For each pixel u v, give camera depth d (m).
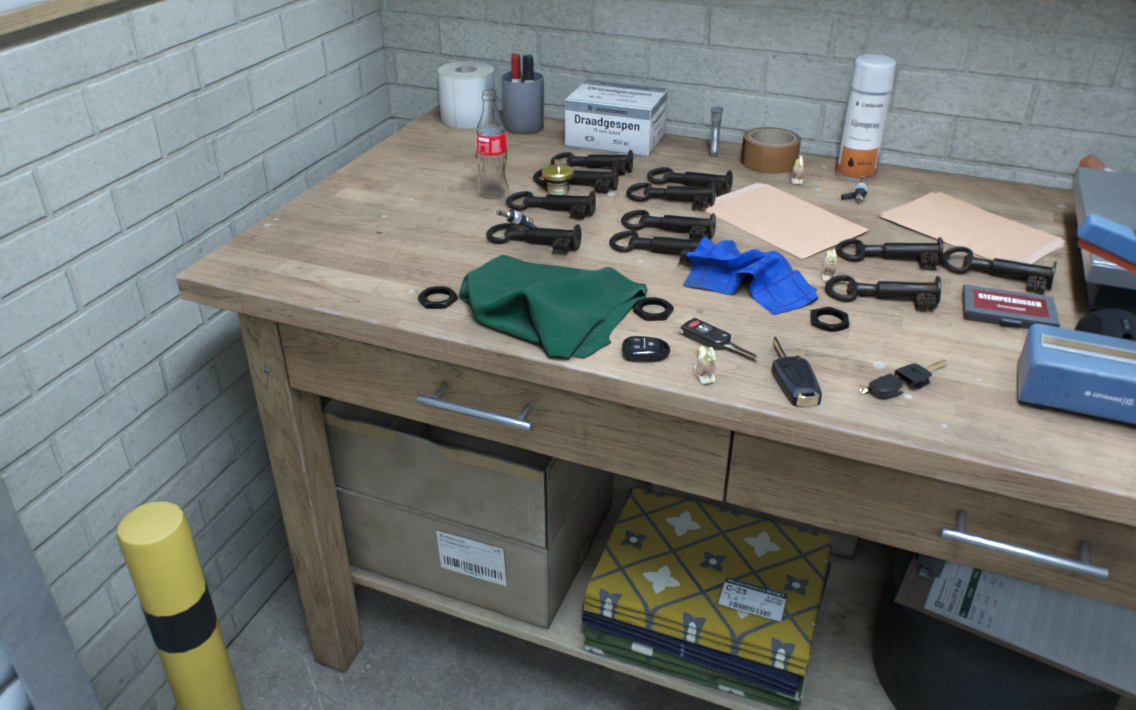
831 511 1.152
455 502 1.551
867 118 1.531
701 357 1.090
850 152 1.572
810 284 1.293
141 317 1.452
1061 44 1.462
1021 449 0.994
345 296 1.268
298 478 1.532
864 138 1.549
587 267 1.336
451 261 1.352
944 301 1.253
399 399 1.347
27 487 1.315
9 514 1.189
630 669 1.568
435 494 1.560
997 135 1.565
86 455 1.404
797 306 1.240
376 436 1.541
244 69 1.556
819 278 1.307
